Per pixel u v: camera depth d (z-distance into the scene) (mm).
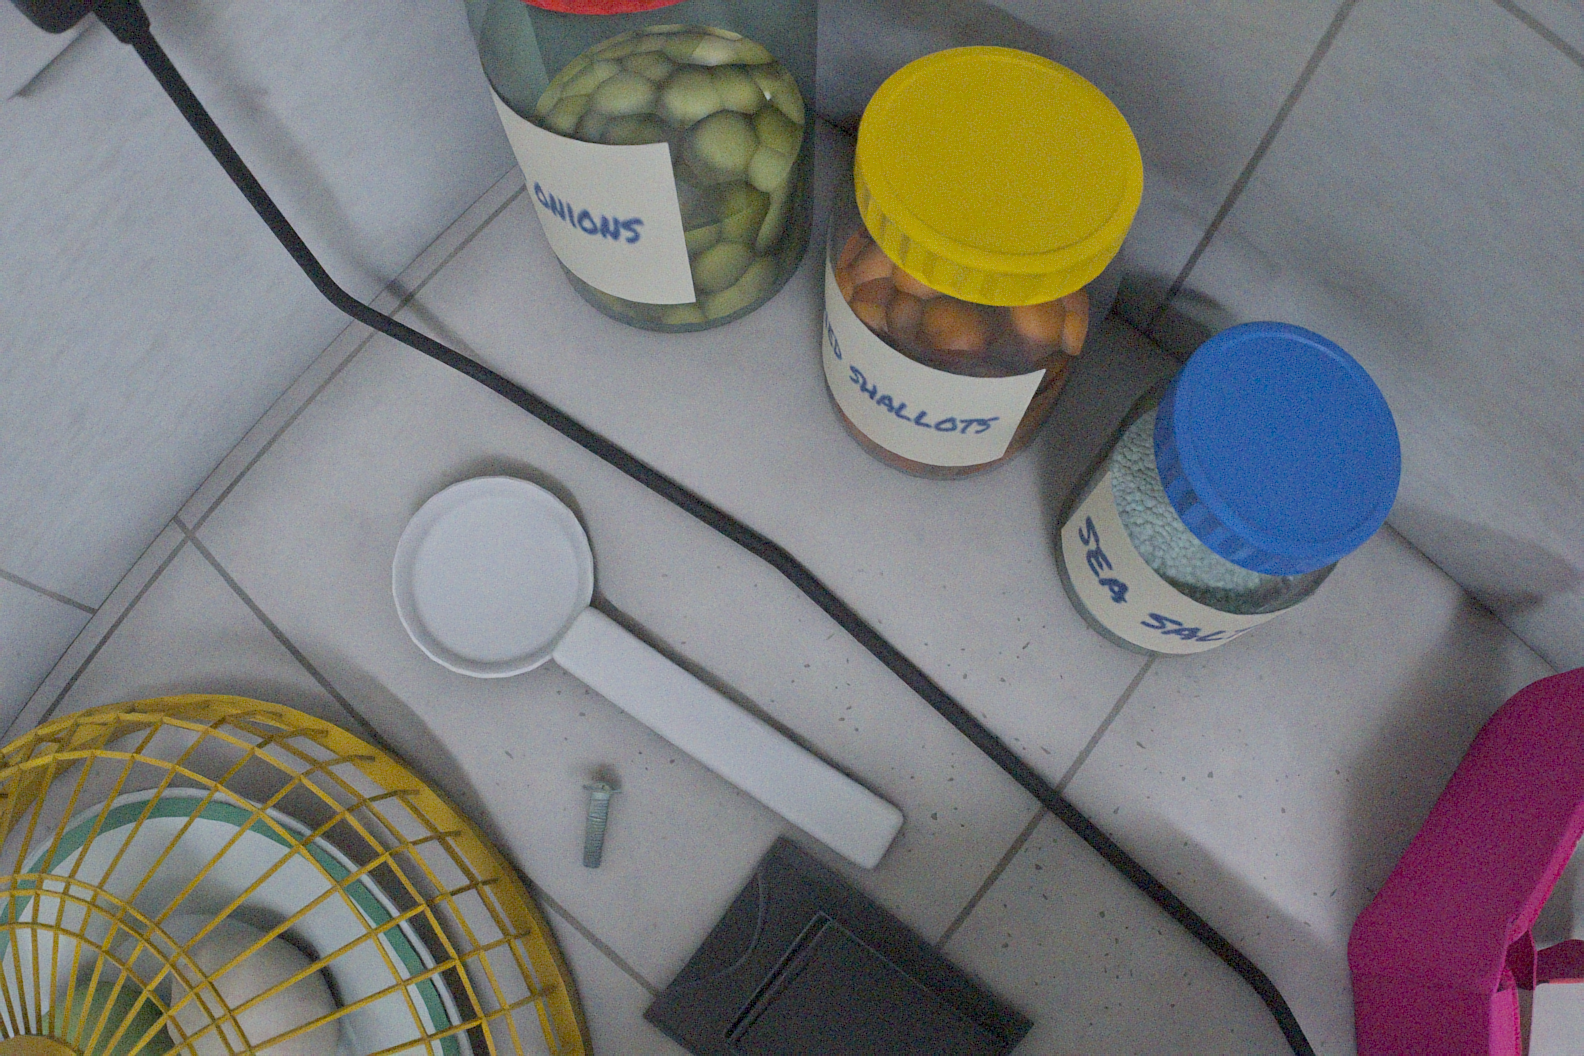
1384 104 218
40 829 306
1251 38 231
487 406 357
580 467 350
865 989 287
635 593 338
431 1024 278
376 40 283
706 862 312
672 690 317
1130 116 285
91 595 323
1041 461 353
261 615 333
